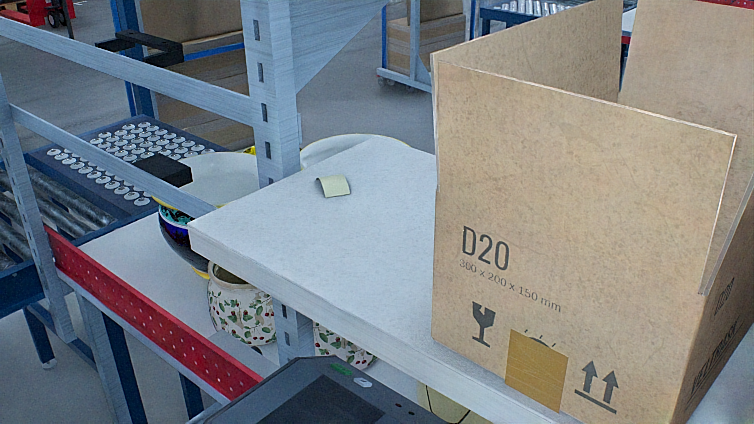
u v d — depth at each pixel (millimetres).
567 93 385
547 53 564
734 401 501
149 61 1028
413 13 5070
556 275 448
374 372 1358
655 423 436
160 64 1045
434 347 561
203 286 1622
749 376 524
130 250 1766
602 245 414
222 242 709
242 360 1248
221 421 755
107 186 2113
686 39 623
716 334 448
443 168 481
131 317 1495
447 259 515
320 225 738
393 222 742
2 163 2289
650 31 644
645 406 437
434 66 460
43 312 2447
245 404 778
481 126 440
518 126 419
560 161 409
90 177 2173
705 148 342
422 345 563
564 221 427
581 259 430
